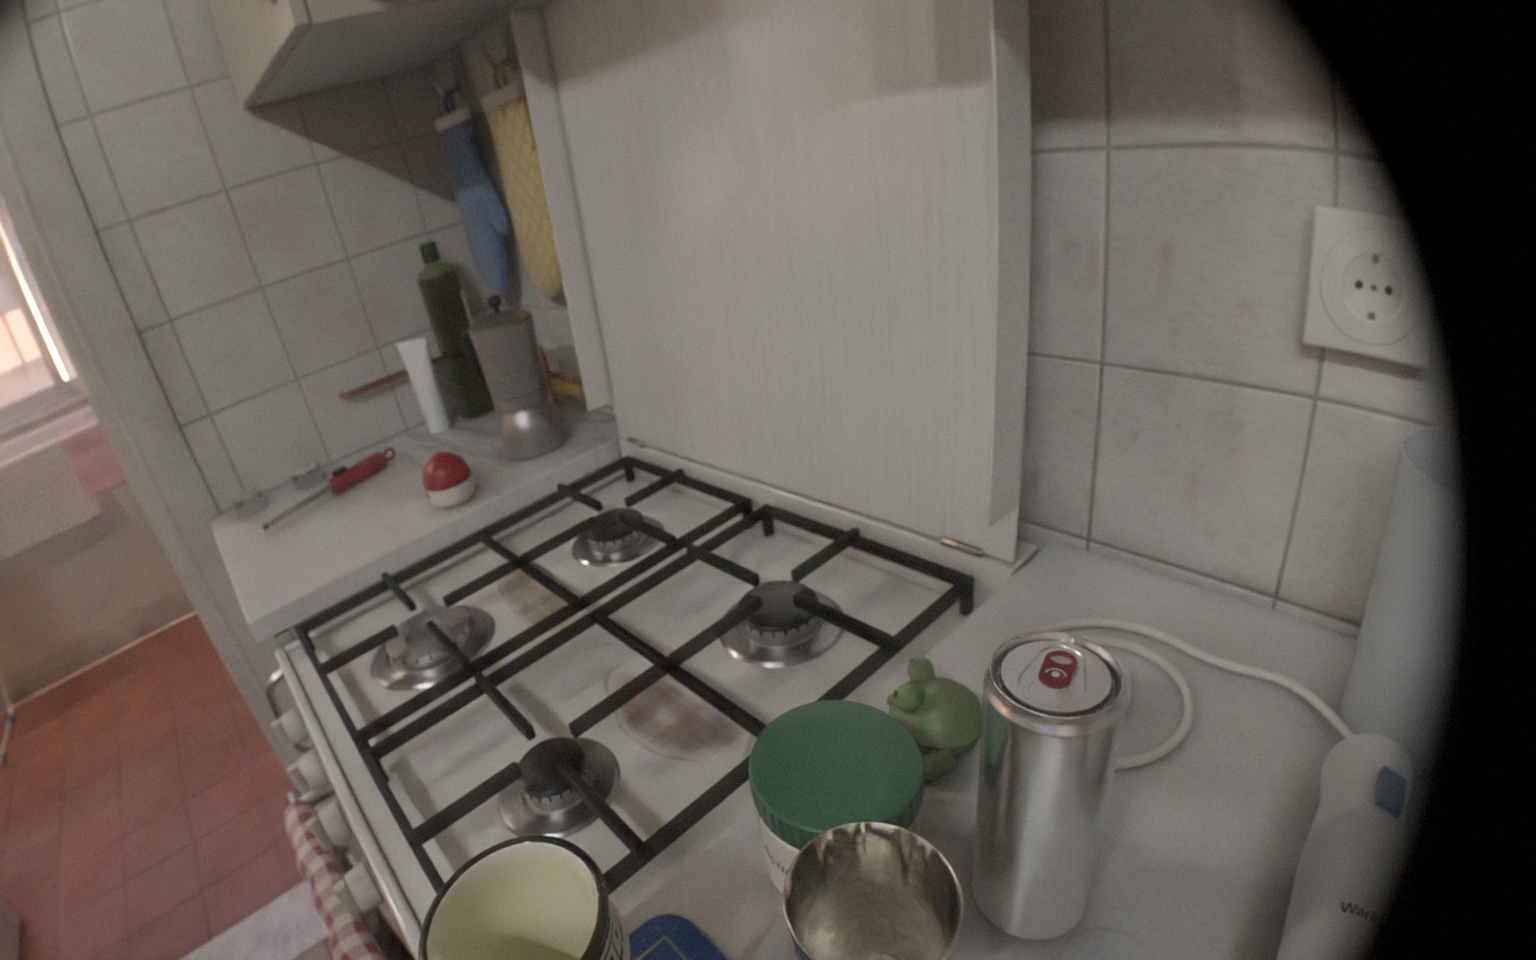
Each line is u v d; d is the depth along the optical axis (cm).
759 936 37.6
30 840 195.4
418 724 61.8
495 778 52.9
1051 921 32.2
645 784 55.2
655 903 40.7
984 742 30.9
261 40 79.8
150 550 287.9
